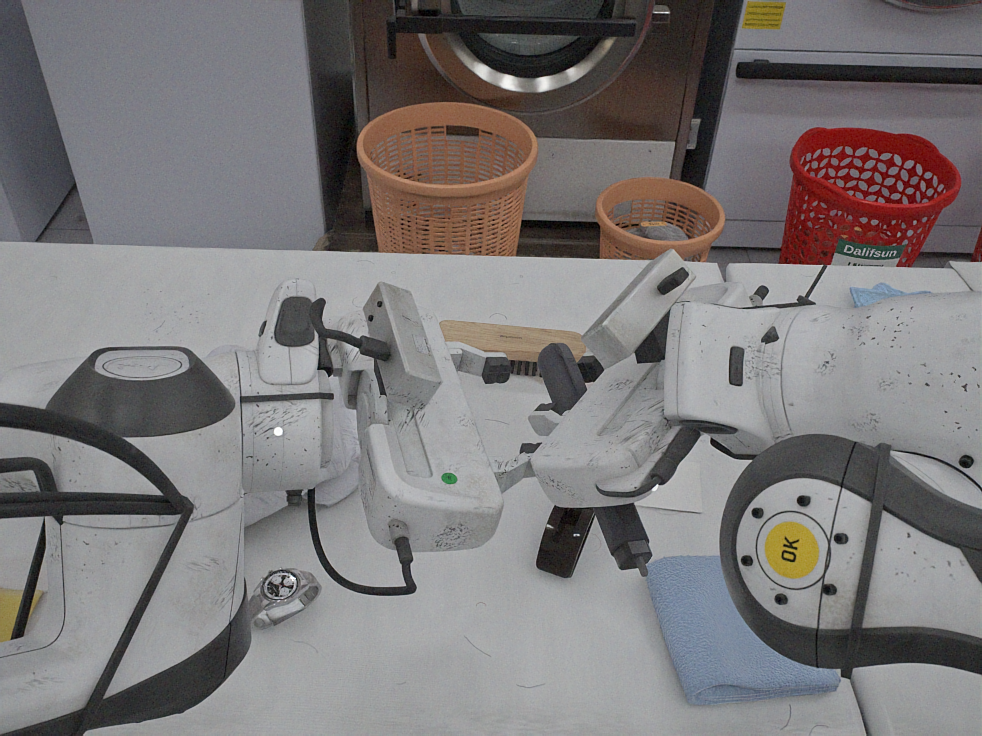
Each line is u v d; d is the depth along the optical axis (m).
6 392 0.503
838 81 2.538
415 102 2.467
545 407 0.634
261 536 0.970
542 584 0.936
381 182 2.096
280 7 2.306
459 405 0.604
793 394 0.491
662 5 2.280
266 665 0.860
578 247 2.671
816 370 0.486
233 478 0.471
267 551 0.956
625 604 0.919
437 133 2.527
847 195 2.219
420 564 0.950
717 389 0.492
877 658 0.377
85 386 0.442
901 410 0.454
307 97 2.460
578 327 1.250
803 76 2.458
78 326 1.220
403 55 2.384
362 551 0.959
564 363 0.662
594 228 2.749
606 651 0.880
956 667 0.359
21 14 2.701
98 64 2.406
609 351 0.543
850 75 2.456
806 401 0.489
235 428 0.472
